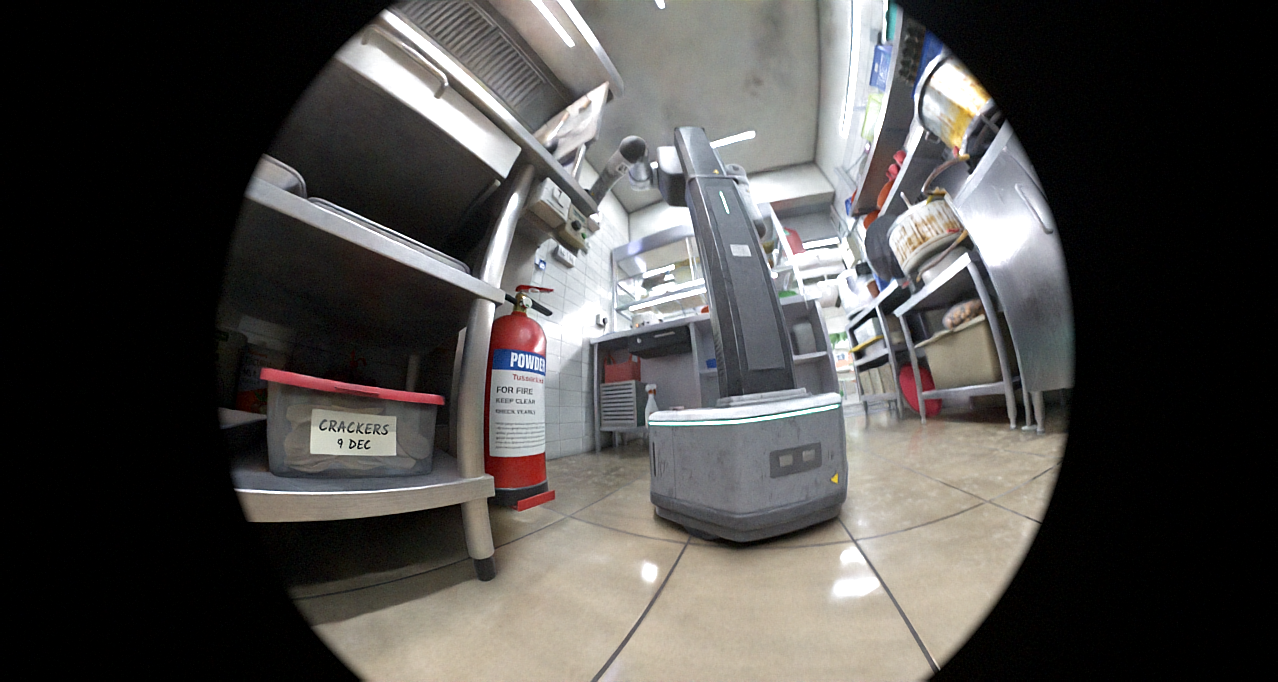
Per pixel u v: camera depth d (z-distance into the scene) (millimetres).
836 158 1273
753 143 1630
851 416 1488
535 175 421
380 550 155
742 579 215
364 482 123
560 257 1366
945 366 521
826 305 6927
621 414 1417
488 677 59
